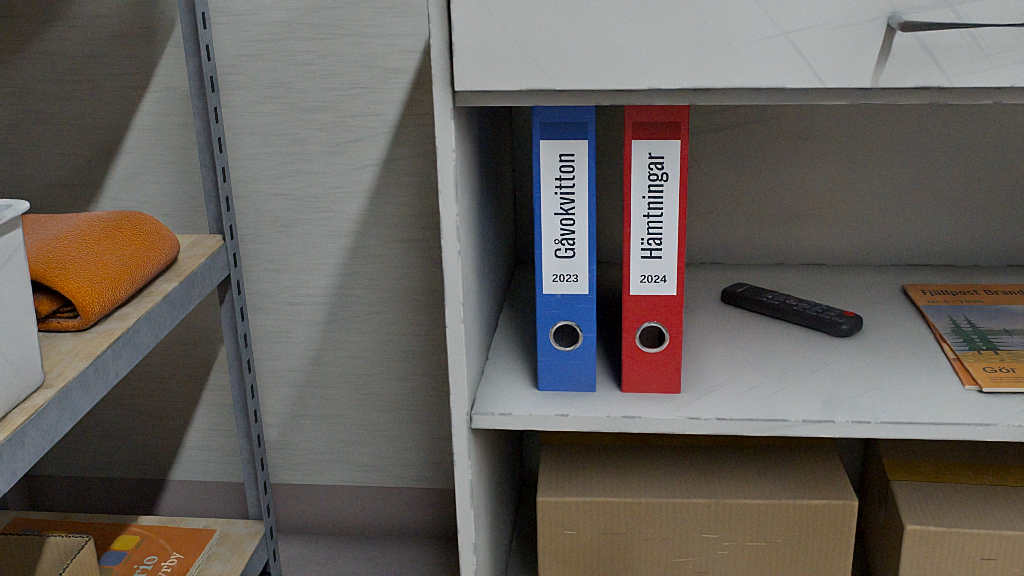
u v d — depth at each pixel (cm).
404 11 134.8
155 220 123.4
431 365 152.8
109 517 153.3
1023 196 133.1
